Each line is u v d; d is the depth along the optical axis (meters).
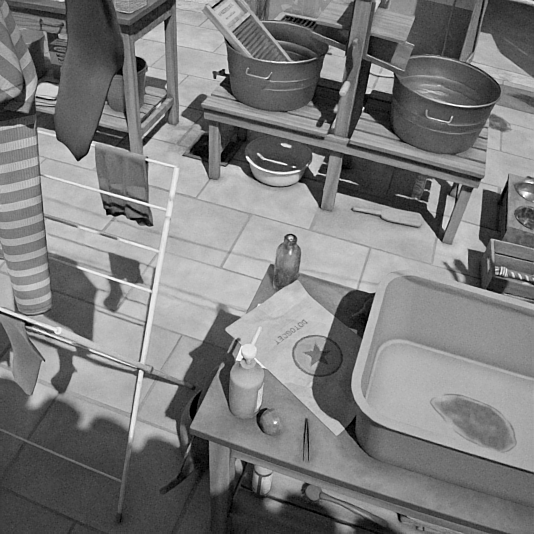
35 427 1.901
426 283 1.244
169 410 1.997
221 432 1.153
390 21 2.373
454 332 1.294
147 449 1.881
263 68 2.445
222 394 1.218
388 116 2.683
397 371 1.288
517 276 2.583
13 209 0.850
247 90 2.573
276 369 1.273
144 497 1.762
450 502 1.077
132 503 1.744
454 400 1.241
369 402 1.224
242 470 1.631
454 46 4.139
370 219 2.843
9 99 0.711
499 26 5.022
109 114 2.993
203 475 1.834
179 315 2.310
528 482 0.989
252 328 1.351
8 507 1.689
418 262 2.644
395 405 1.223
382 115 2.685
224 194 2.894
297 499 1.560
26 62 0.728
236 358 1.288
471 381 1.282
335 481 1.107
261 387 1.118
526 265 2.605
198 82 3.726
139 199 1.491
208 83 3.726
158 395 2.036
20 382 1.311
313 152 3.230
